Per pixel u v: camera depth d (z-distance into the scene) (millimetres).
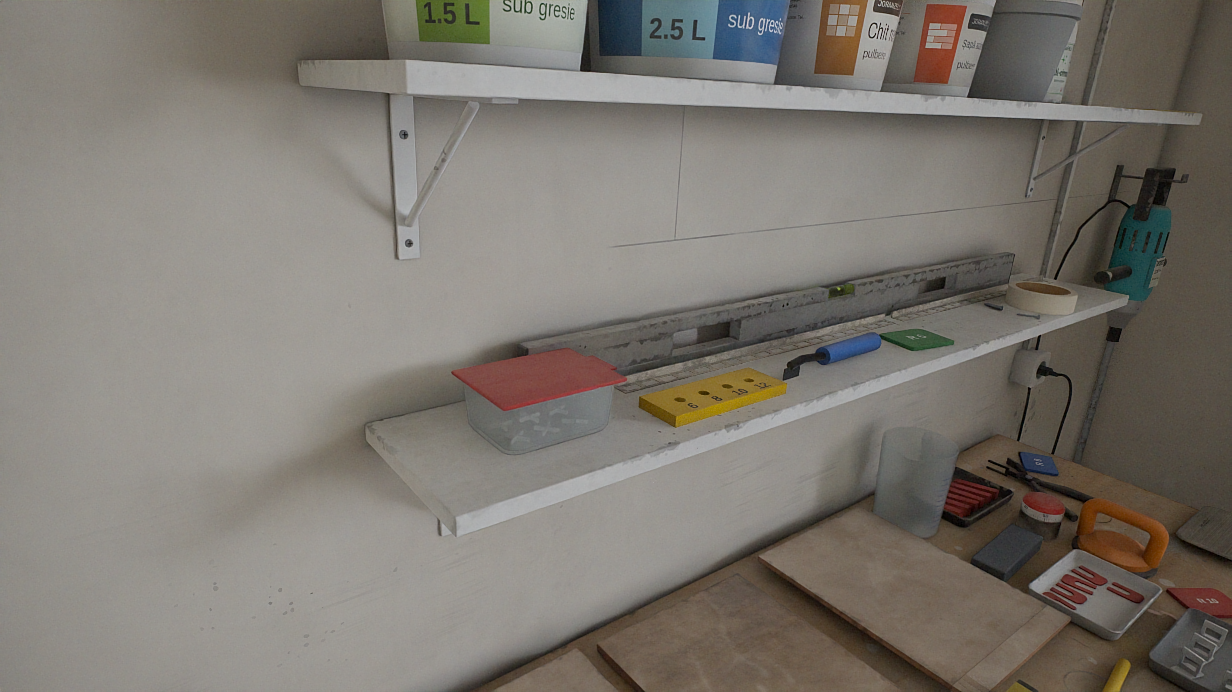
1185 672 914
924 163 1114
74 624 572
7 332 493
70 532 551
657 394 737
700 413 709
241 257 568
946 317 1103
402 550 739
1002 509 1277
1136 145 1606
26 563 540
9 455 514
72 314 513
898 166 1075
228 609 645
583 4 497
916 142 1085
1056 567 1092
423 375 696
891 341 969
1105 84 1421
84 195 497
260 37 533
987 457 1466
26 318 497
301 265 598
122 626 594
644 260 824
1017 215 1355
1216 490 1732
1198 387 1726
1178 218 1702
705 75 562
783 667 875
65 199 491
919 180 1120
